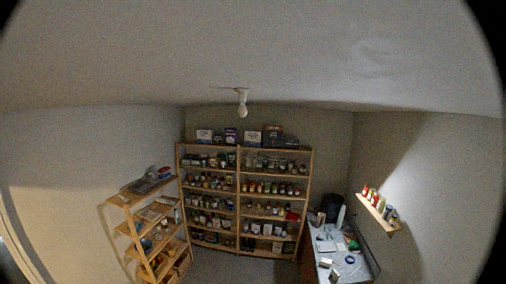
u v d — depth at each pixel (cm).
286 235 235.0
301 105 187.6
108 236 113.0
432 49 11.5
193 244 271.3
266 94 113.1
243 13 19.5
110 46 22.6
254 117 234.9
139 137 163.8
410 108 72.9
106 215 115.3
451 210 34.9
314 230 183.9
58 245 56.5
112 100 97.4
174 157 236.8
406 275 54.8
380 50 21.9
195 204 249.7
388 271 77.9
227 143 226.2
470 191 22.1
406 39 14.0
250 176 252.8
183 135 258.5
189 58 39.3
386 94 56.9
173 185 235.6
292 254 237.1
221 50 35.1
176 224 198.4
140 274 138.3
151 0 13.4
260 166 216.1
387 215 94.7
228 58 41.1
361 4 11.8
